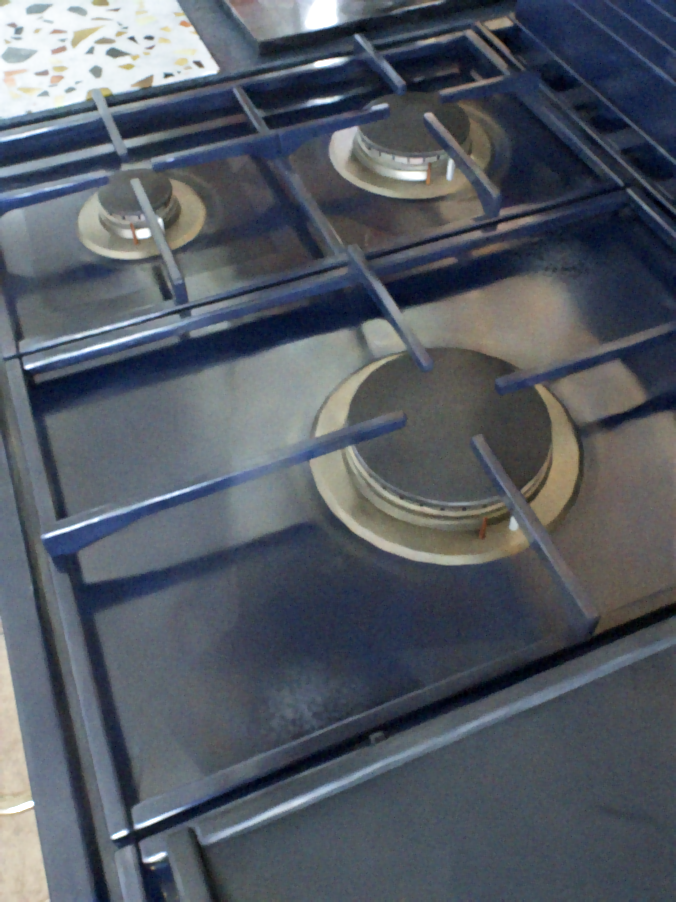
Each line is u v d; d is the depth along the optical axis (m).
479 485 0.475
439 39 0.792
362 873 0.324
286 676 0.435
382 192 0.688
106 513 0.444
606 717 0.360
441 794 0.342
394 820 0.336
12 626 0.442
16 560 0.466
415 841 0.331
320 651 0.443
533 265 0.631
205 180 0.703
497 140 0.733
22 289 0.622
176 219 0.664
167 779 0.404
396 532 0.484
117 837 0.366
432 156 0.682
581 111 0.760
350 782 0.338
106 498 0.506
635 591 0.463
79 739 0.417
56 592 0.438
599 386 0.556
